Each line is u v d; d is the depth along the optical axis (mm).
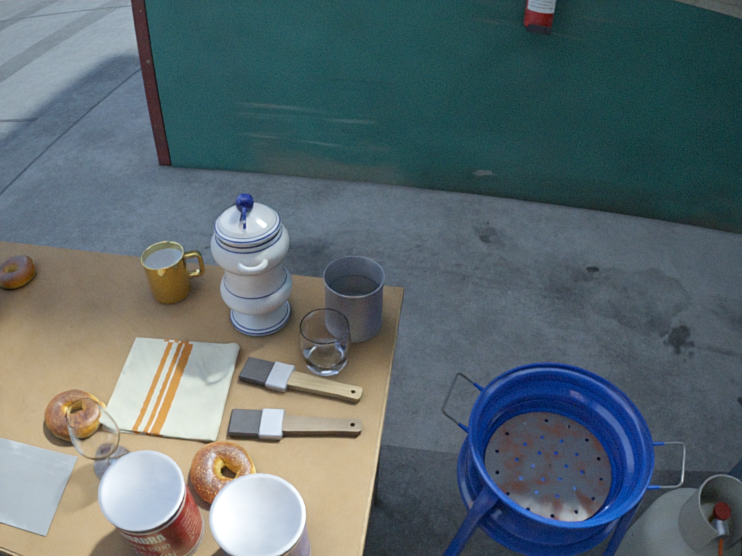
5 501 699
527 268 2408
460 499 1612
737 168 2443
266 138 2774
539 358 2030
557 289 2314
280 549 578
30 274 1054
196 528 674
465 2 2180
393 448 1742
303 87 2559
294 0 2271
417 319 2165
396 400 1881
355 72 2474
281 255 878
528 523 938
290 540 586
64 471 751
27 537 665
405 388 1919
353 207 2706
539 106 2448
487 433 1093
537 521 858
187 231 2540
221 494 624
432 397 1893
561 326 2154
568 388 1119
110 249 2433
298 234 2538
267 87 2580
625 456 1009
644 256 2505
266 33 2393
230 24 2378
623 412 1042
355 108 2599
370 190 2822
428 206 2731
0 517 678
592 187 2684
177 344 948
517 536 953
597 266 2436
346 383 906
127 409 841
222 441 792
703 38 2061
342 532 717
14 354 914
